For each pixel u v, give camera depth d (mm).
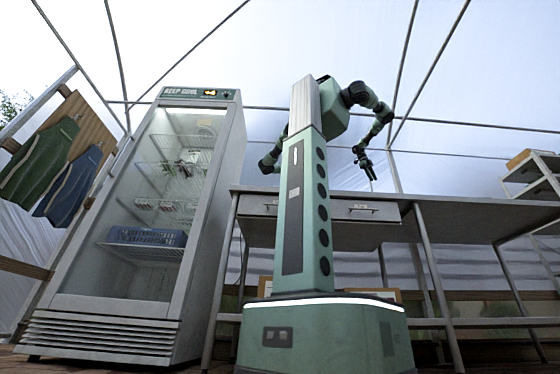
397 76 2388
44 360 950
